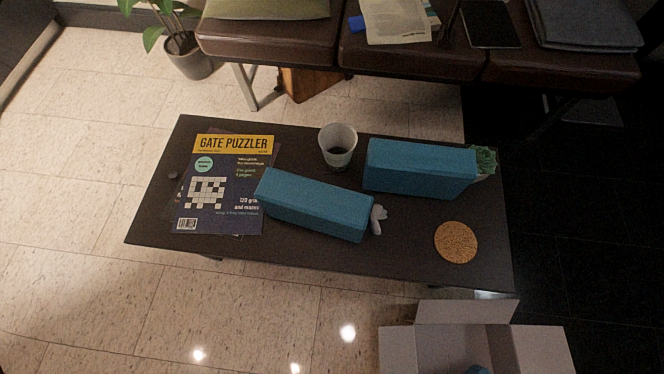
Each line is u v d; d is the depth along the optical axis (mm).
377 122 1319
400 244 634
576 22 876
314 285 1019
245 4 856
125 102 1349
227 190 673
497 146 1274
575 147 1277
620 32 867
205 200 661
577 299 1009
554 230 1115
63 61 1455
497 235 645
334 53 930
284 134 751
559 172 1223
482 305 794
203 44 943
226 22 932
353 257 621
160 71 1435
